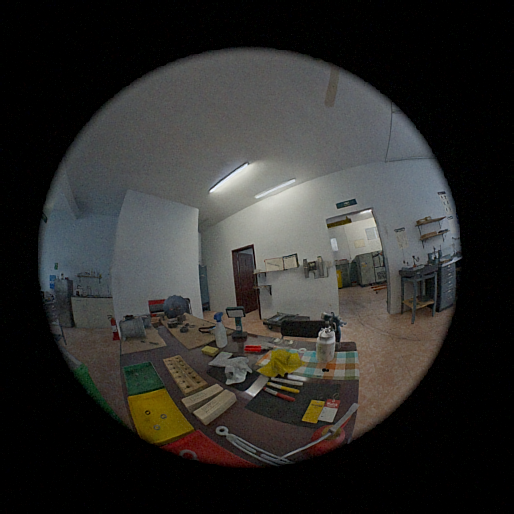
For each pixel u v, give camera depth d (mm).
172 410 168
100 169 970
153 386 257
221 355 610
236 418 185
